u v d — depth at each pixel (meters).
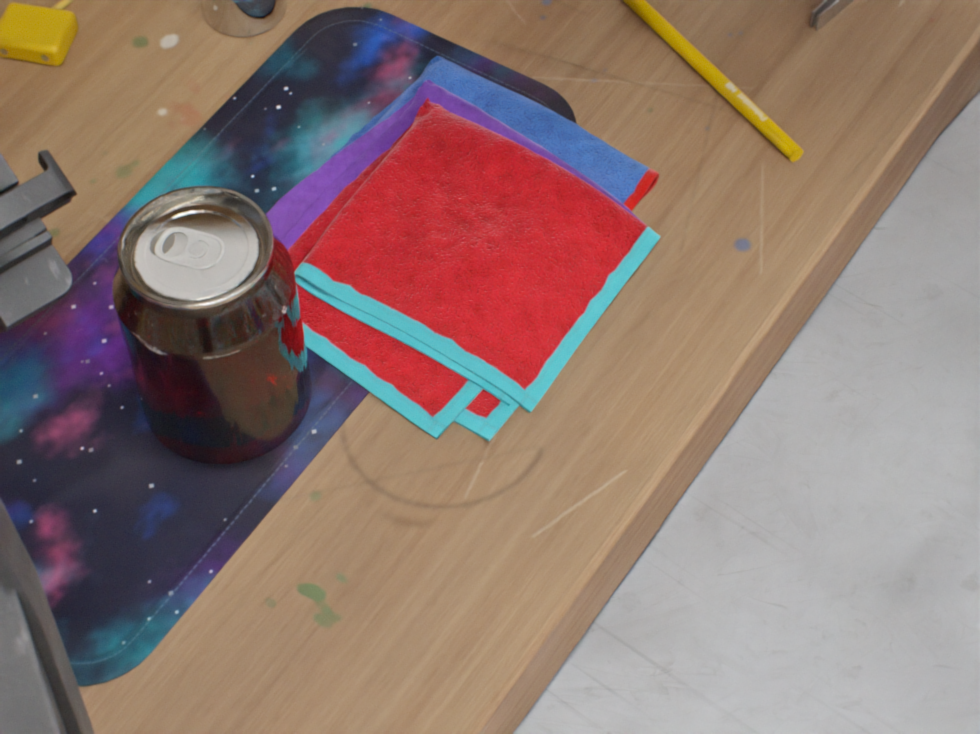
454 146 0.884
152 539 0.804
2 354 0.856
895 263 0.934
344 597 0.789
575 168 0.897
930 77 0.934
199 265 0.755
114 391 0.844
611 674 0.820
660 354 0.850
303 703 0.764
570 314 0.852
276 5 0.954
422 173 0.880
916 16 0.956
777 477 0.871
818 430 0.884
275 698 0.766
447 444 0.828
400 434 0.831
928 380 0.897
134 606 0.787
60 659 0.374
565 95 0.933
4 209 0.735
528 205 0.870
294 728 0.759
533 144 0.893
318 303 0.859
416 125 0.891
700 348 0.852
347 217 0.865
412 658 0.774
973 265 0.932
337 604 0.787
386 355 0.844
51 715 0.358
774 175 0.903
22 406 0.841
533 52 0.949
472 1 0.968
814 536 0.854
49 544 0.804
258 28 0.955
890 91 0.930
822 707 0.810
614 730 0.807
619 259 0.867
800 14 0.958
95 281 0.877
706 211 0.893
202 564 0.797
